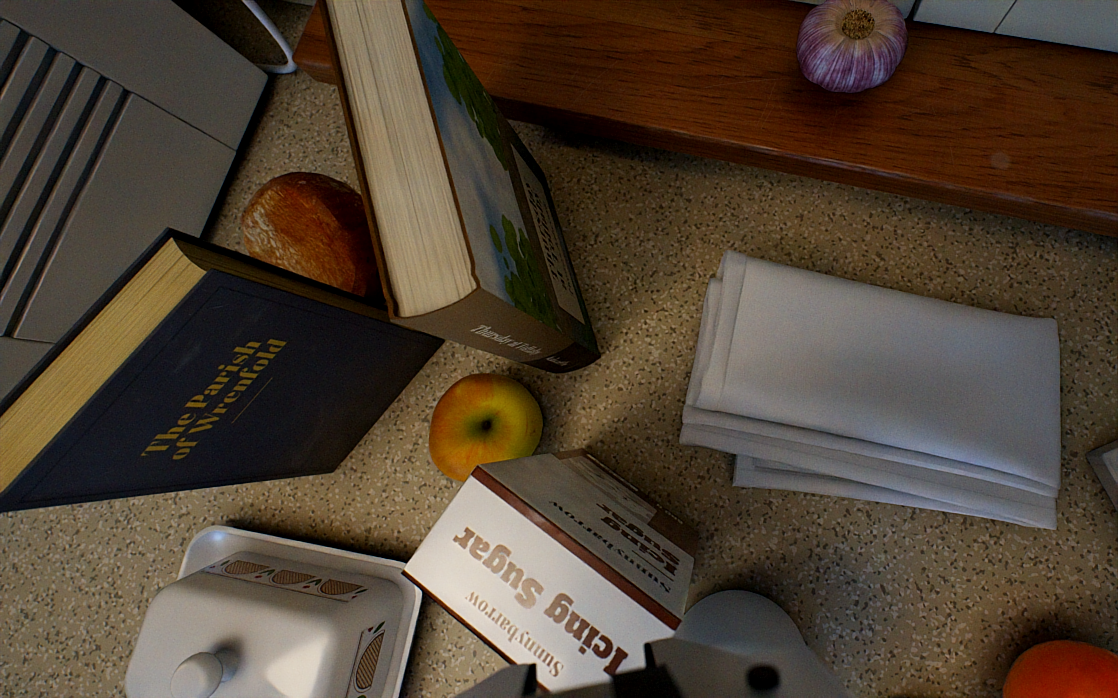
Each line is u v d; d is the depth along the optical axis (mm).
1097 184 310
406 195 207
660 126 338
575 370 385
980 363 332
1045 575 337
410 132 212
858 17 283
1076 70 325
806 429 322
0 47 290
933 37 336
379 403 375
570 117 353
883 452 318
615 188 411
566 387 383
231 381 257
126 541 383
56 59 313
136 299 219
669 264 396
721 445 320
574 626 198
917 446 311
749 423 318
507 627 199
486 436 320
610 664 194
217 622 306
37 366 213
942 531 346
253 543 366
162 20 359
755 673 97
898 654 334
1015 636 331
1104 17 301
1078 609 332
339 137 438
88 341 217
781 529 354
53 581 381
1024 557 340
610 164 416
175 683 280
